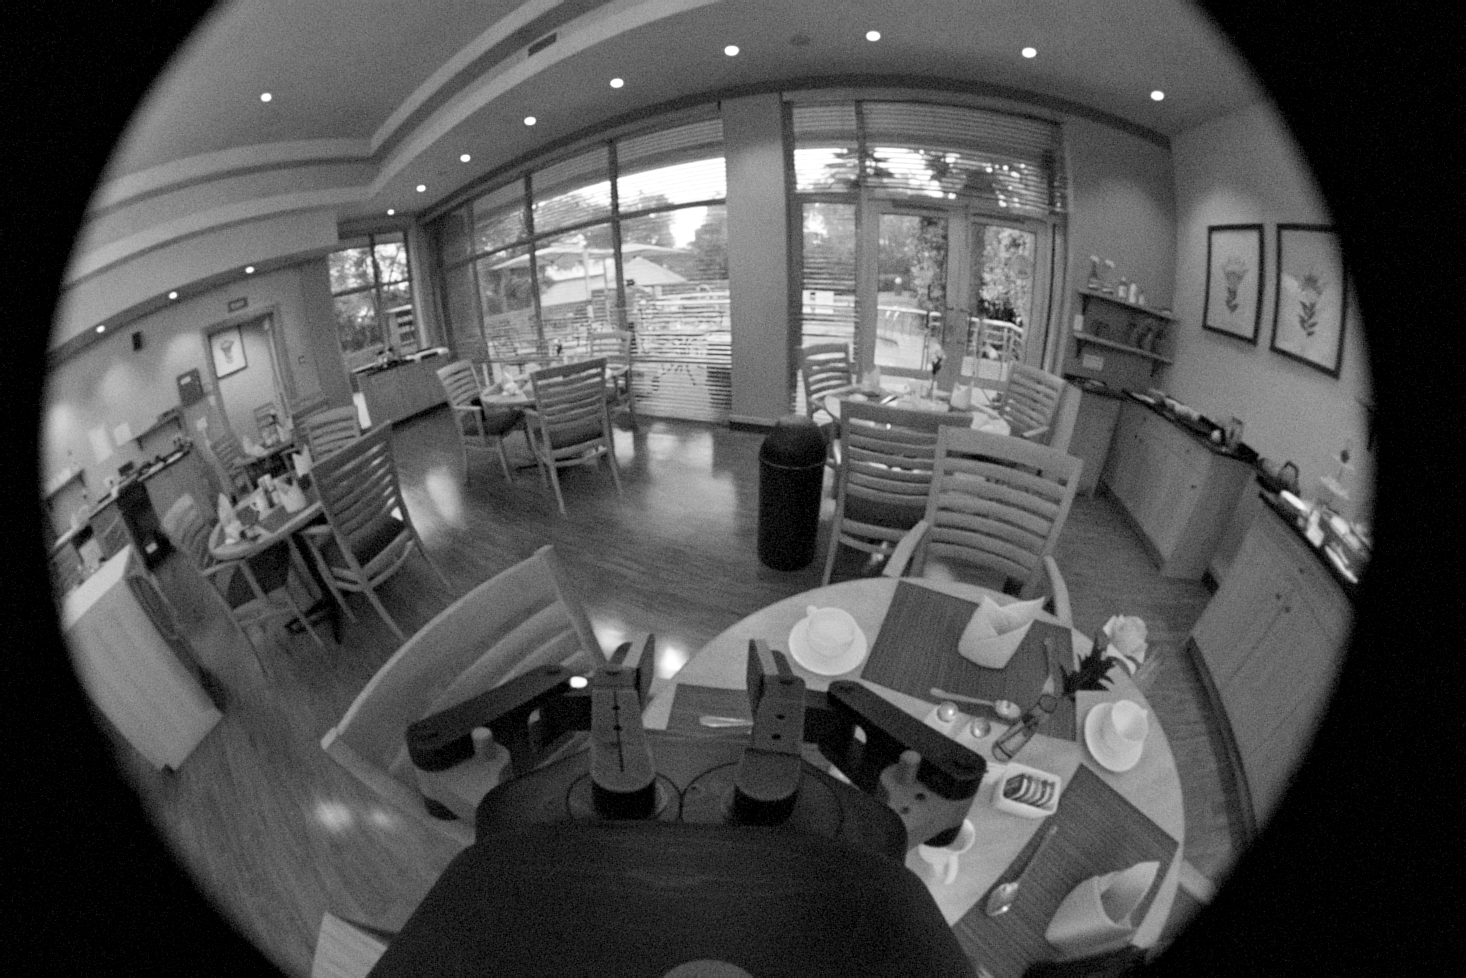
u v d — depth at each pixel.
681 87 2.316
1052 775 0.302
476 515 2.451
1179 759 0.440
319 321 3.348
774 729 0.077
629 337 3.361
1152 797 0.187
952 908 0.210
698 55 1.826
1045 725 0.413
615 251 3.588
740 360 3.370
